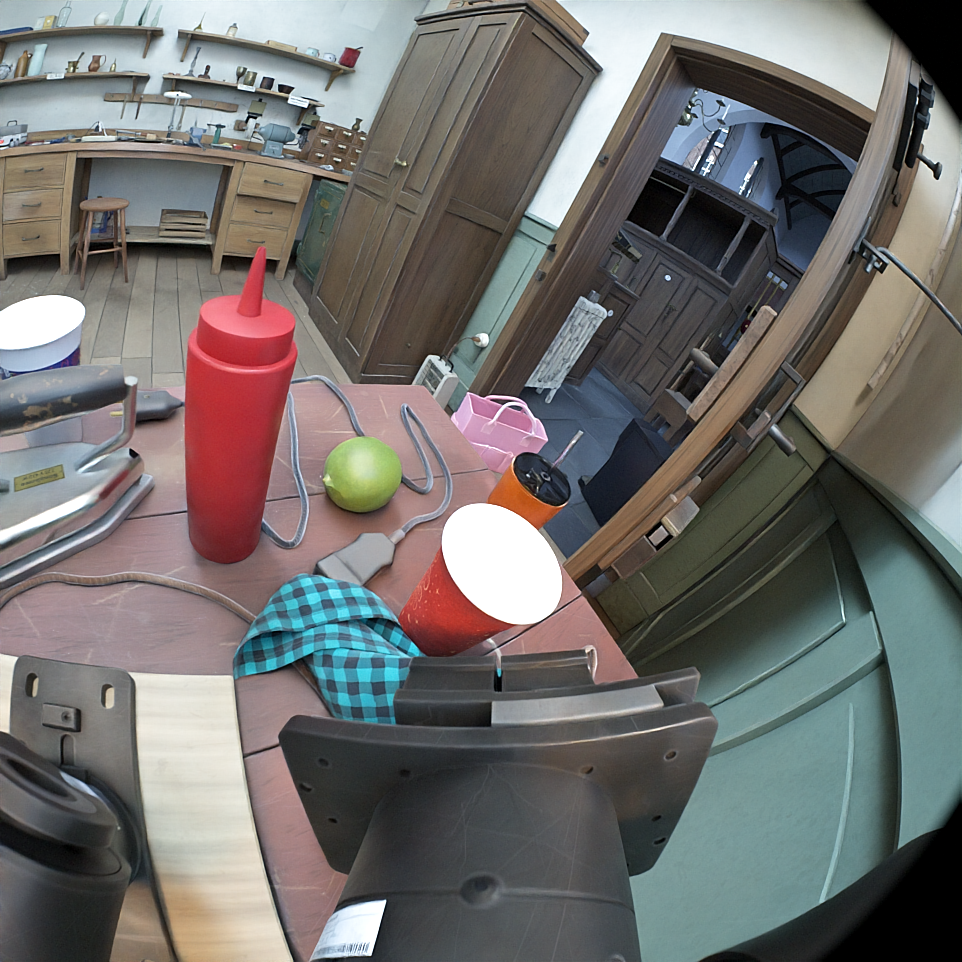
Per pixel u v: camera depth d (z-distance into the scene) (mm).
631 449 1728
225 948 73
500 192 1400
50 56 859
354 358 1870
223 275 2368
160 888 88
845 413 649
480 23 894
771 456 891
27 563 178
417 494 389
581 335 2311
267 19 1440
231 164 1828
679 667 527
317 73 1942
